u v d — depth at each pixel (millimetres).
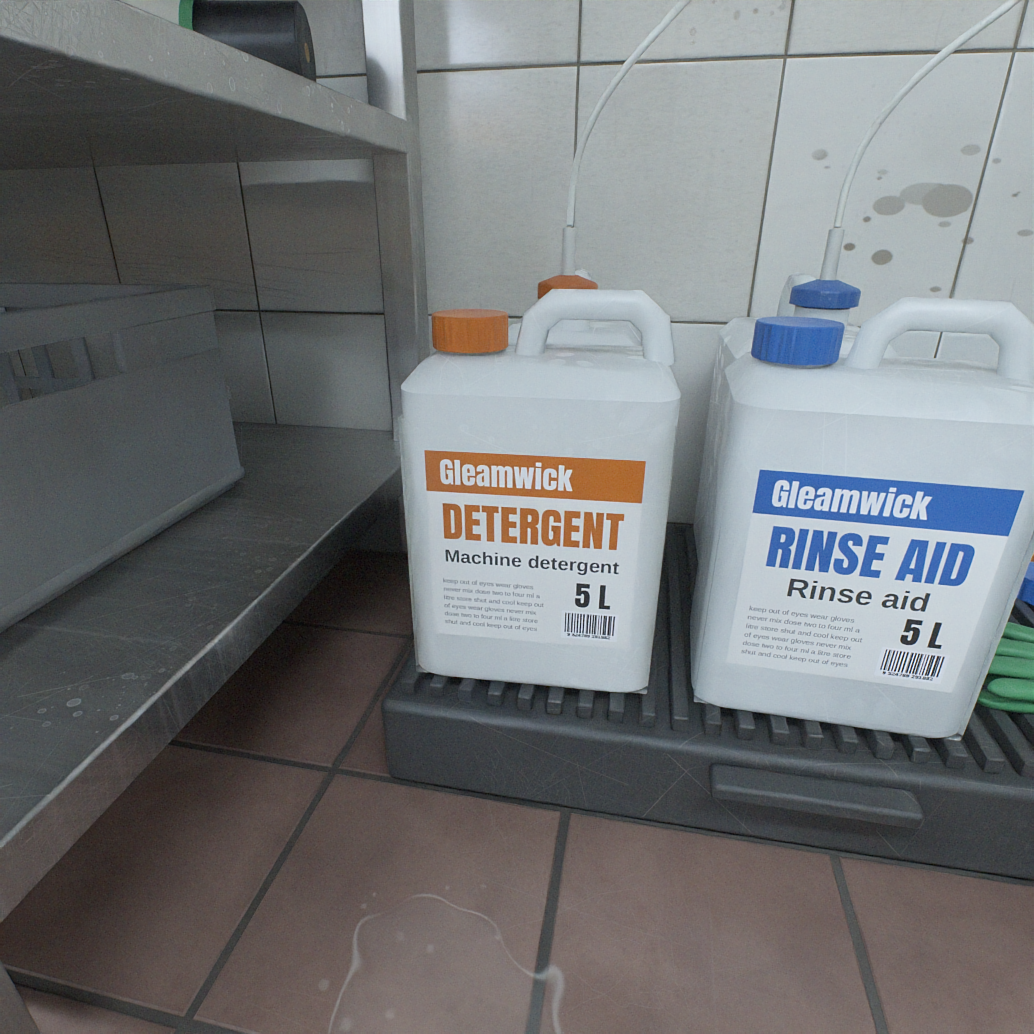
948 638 425
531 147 688
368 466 689
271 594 461
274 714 630
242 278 813
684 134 655
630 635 482
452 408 429
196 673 385
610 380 415
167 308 513
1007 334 397
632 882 468
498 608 489
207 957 418
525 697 506
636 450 422
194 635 405
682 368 751
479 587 484
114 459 475
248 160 692
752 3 601
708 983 404
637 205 691
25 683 361
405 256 682
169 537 532
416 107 649
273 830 509
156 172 779
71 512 441
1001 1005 390
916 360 457
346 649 727
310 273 793
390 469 681
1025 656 511
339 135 507
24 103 363
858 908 449
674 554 725
